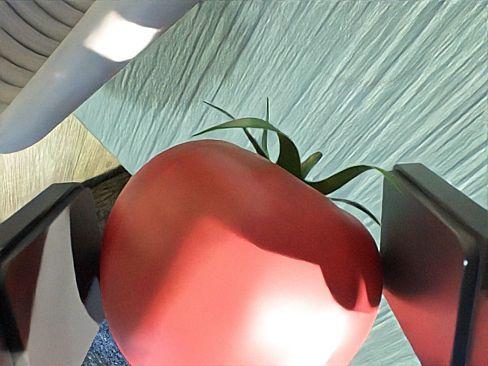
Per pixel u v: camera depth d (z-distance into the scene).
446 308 0.068
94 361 2.368
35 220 0.074
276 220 0.077
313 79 0.159
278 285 0.075
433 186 0.079
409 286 0.084
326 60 0.153
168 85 0.203
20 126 0.111
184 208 0.077
